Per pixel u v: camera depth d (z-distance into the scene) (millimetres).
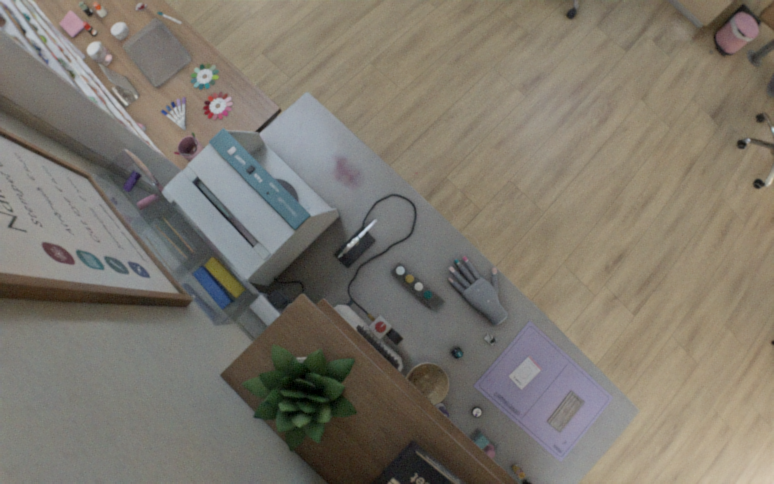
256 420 592
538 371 1302
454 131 2379
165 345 549
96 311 461
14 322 318
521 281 2247
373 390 610
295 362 519
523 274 2253
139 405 389
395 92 2418
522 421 1279
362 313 1337
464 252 1367
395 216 1385
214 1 2532
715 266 2253
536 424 1276
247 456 482
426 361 1313
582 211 2307
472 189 2326
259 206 1135
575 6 2418
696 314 2209
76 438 281
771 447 2066
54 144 779
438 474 534
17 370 280
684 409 2122
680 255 2265
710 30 2517
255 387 539
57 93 736
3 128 596
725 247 2271
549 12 2514
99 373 374
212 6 2525
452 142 2369
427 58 2453
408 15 2503
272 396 512
